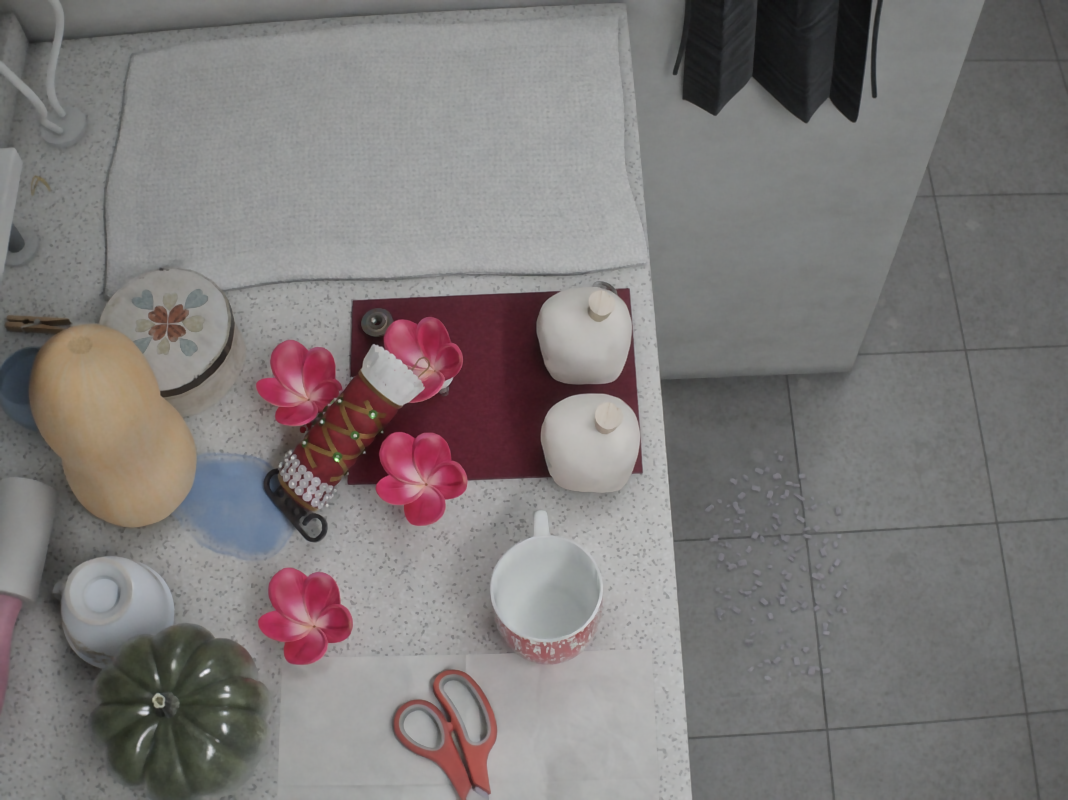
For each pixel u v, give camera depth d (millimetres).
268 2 1382
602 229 1273
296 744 1077
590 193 1292
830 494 2101
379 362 1119
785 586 2035
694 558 2063
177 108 1354
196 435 1199
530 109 1338
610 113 1331
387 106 1345
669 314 2005
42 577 1144
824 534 2073
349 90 1356
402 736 1067
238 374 1222
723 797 1904
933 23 1440
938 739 1928
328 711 1088
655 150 1642
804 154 1657
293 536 1155
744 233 1814
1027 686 1956
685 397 2180
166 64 1378
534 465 1173
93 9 1373
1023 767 1903
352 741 1077
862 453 2129
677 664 1097
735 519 2088
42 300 1265
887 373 2188
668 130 1607
